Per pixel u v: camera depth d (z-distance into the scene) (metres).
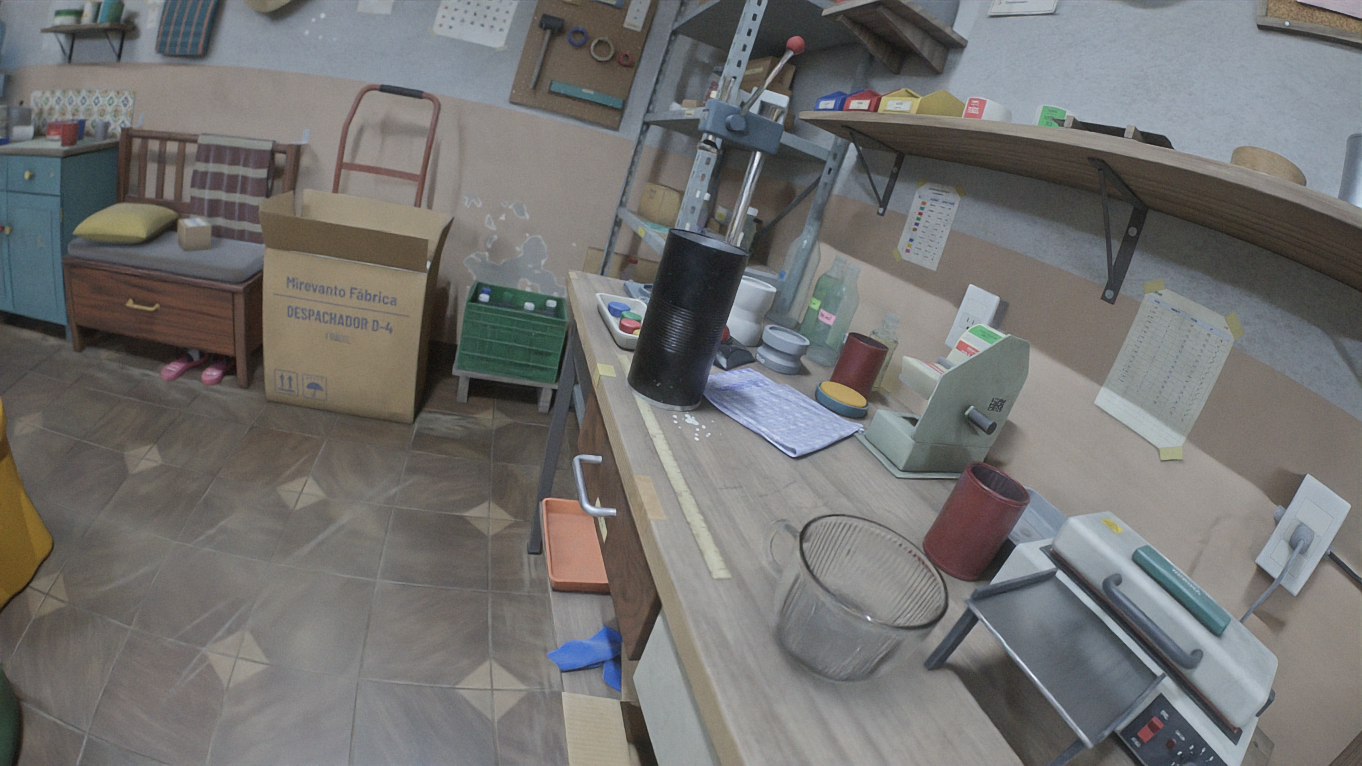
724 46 1.677
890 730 0.270
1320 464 0.290
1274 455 0.348
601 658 0.866
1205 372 0.449
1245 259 0.402
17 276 0.869
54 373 0.952
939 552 0.461
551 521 1.216
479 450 1.701
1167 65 0.483
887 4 0.826
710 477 0.507
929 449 0.642
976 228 0.840
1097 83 0.602
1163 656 0.268
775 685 0.291
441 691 0.871
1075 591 0.352
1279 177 0.282
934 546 0.469
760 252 1.589
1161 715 0.236
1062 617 0.309
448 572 1.178
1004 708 0.298
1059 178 0.645
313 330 1.430
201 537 0.888
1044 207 0.707
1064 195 0.671
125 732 0.403
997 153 0.687
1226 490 0.400
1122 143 0.420
